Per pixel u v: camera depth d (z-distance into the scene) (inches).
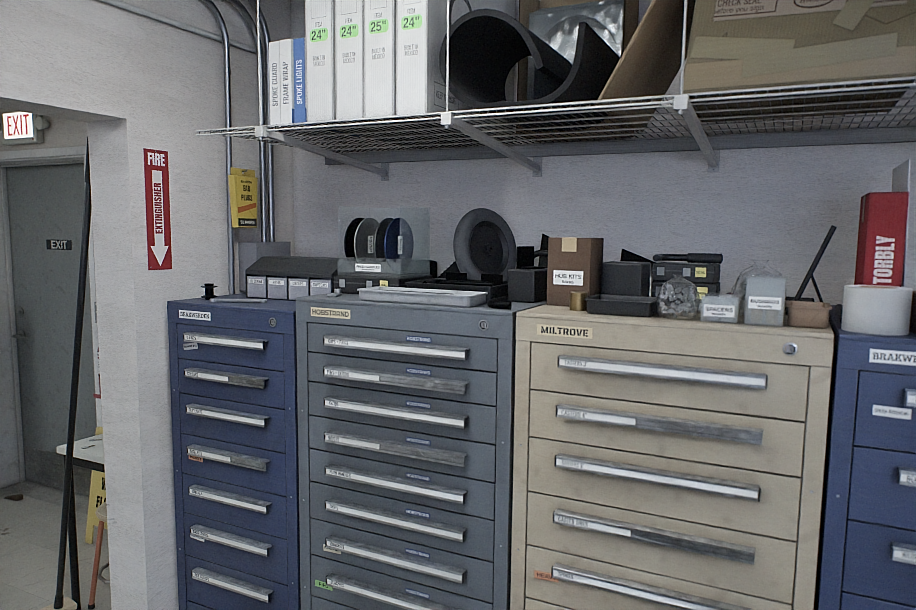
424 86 75.53
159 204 93.84
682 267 78.81
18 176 162.72
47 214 159.25
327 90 81.07
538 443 71.55
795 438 60.50
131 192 89.88
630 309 68.42
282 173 116.04
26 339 167.57
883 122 75.30
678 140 89.07
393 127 85.70
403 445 78.00
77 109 82.48
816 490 60.08
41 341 164.97
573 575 70.11
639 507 67.40
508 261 97.96
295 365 85.38
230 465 91.88
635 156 92.55
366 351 80.17
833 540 59.87
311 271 94.78
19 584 123.27
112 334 93.93
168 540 98.87
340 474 82.35
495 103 71.84
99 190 92.25
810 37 58.98
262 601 91.69
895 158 79.44
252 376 88.02
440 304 76.21
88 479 161.98
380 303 78.57
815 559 60.66
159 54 92.49
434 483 77.75
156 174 93.11
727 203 87.97
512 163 100.50
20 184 162.67
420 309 76.28
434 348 74.74
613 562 69.15
